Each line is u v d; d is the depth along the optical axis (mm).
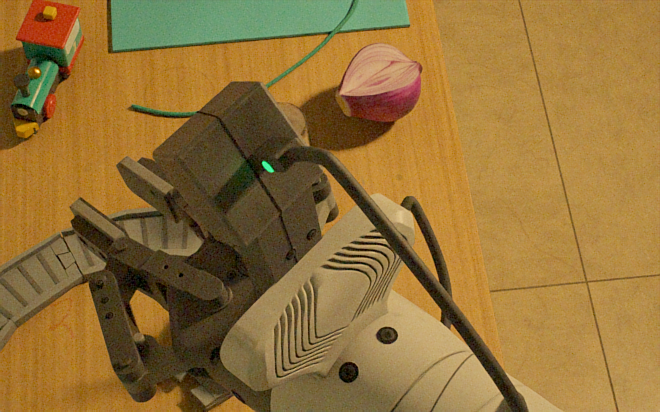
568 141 1911
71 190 1165
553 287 1788
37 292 1107
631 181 1875
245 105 448
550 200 1859
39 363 1079
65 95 1219
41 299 1096
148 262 581
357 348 505
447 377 493
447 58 1991
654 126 1924
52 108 1197
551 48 2000
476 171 1885
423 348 504
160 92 1221
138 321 1098
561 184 1873
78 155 1185
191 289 563
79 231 615
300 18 1260
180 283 569
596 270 1801
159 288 587
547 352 1737
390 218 495
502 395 442
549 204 1856
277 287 484
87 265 1120
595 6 2042
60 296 1110
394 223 494
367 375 498
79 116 1207
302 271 486
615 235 1829
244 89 452
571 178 1878
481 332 1091
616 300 1777
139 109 1207
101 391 1066
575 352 1737
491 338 1088
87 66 1237
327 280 483
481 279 1117
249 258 486
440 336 514
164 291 591
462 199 1159
